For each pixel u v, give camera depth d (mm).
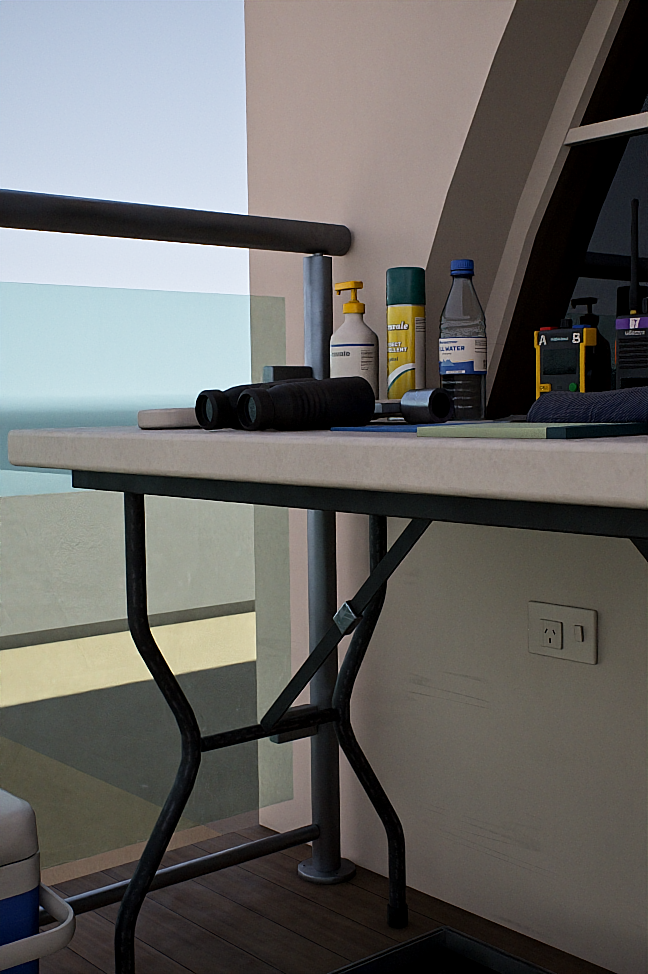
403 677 1929
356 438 1027
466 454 927
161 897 1917
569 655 1664
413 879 1937
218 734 1578
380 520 1735
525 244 1901
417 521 1368
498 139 1806
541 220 1897
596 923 1665
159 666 1505
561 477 859
